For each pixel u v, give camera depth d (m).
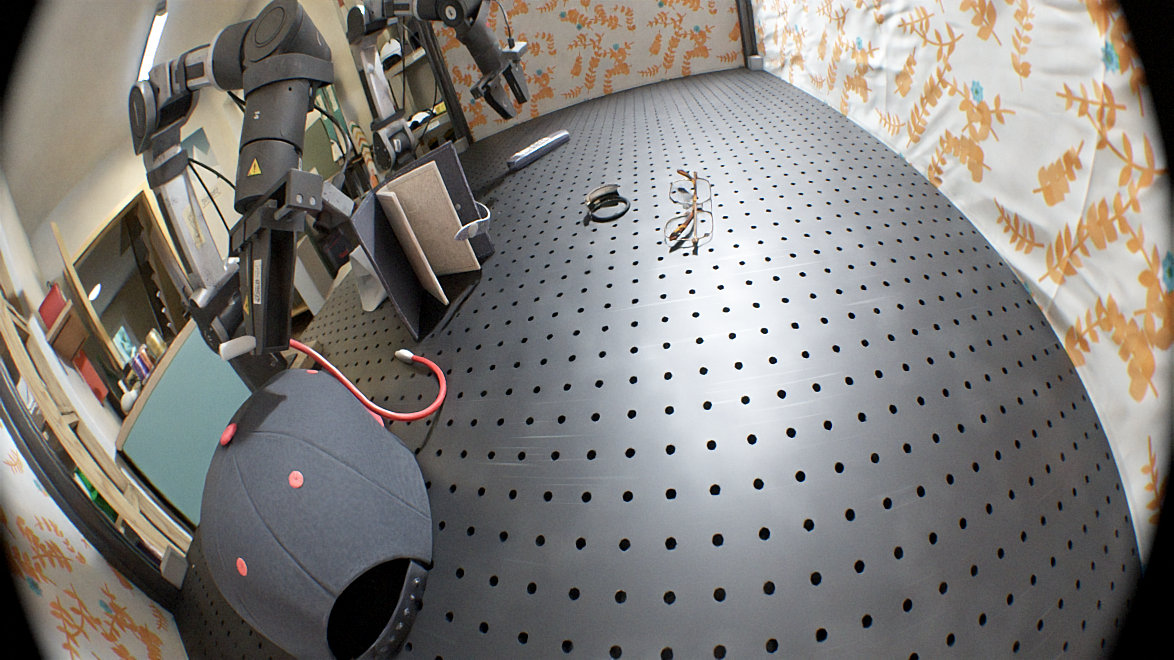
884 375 0.168
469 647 0.147
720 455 0.184
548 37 0.928
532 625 0.150
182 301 2.332
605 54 0.940
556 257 0.389
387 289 0.331
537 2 0.862
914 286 0.197
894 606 0.090
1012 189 0.130
